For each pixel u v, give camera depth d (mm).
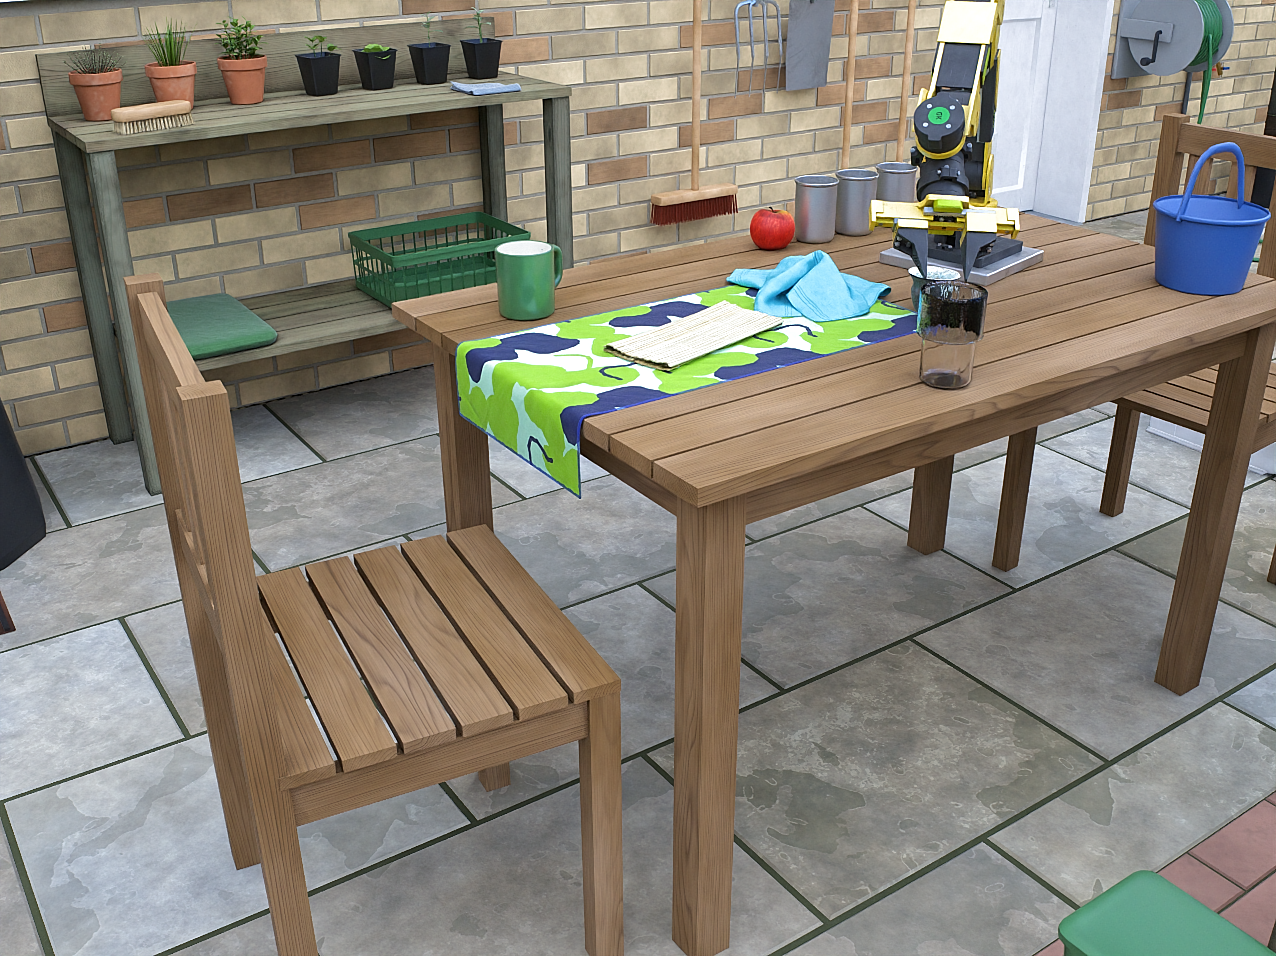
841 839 1872
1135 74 5022
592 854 1571
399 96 3047
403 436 3229
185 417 1120
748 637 2373
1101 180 5171
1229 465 1998
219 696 1693
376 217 3442
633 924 1721
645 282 1937
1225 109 5496
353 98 3028
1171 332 1722
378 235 3376
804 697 2199
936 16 4330
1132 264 2026
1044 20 4987
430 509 2860
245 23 3059
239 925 1723
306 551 2684
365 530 2769
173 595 2520
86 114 2793
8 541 2617
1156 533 2735
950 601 2485
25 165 2891
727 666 1473
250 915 1740
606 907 1615
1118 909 1467
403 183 3446
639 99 3776
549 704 1438
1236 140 2356
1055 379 1570
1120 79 5013
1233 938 1421
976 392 1523
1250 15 5362
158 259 3145
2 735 2100
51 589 2541
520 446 1591
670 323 1729
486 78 3300
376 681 1470
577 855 1845
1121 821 1897
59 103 2864
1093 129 5024
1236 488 2032
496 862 1832
